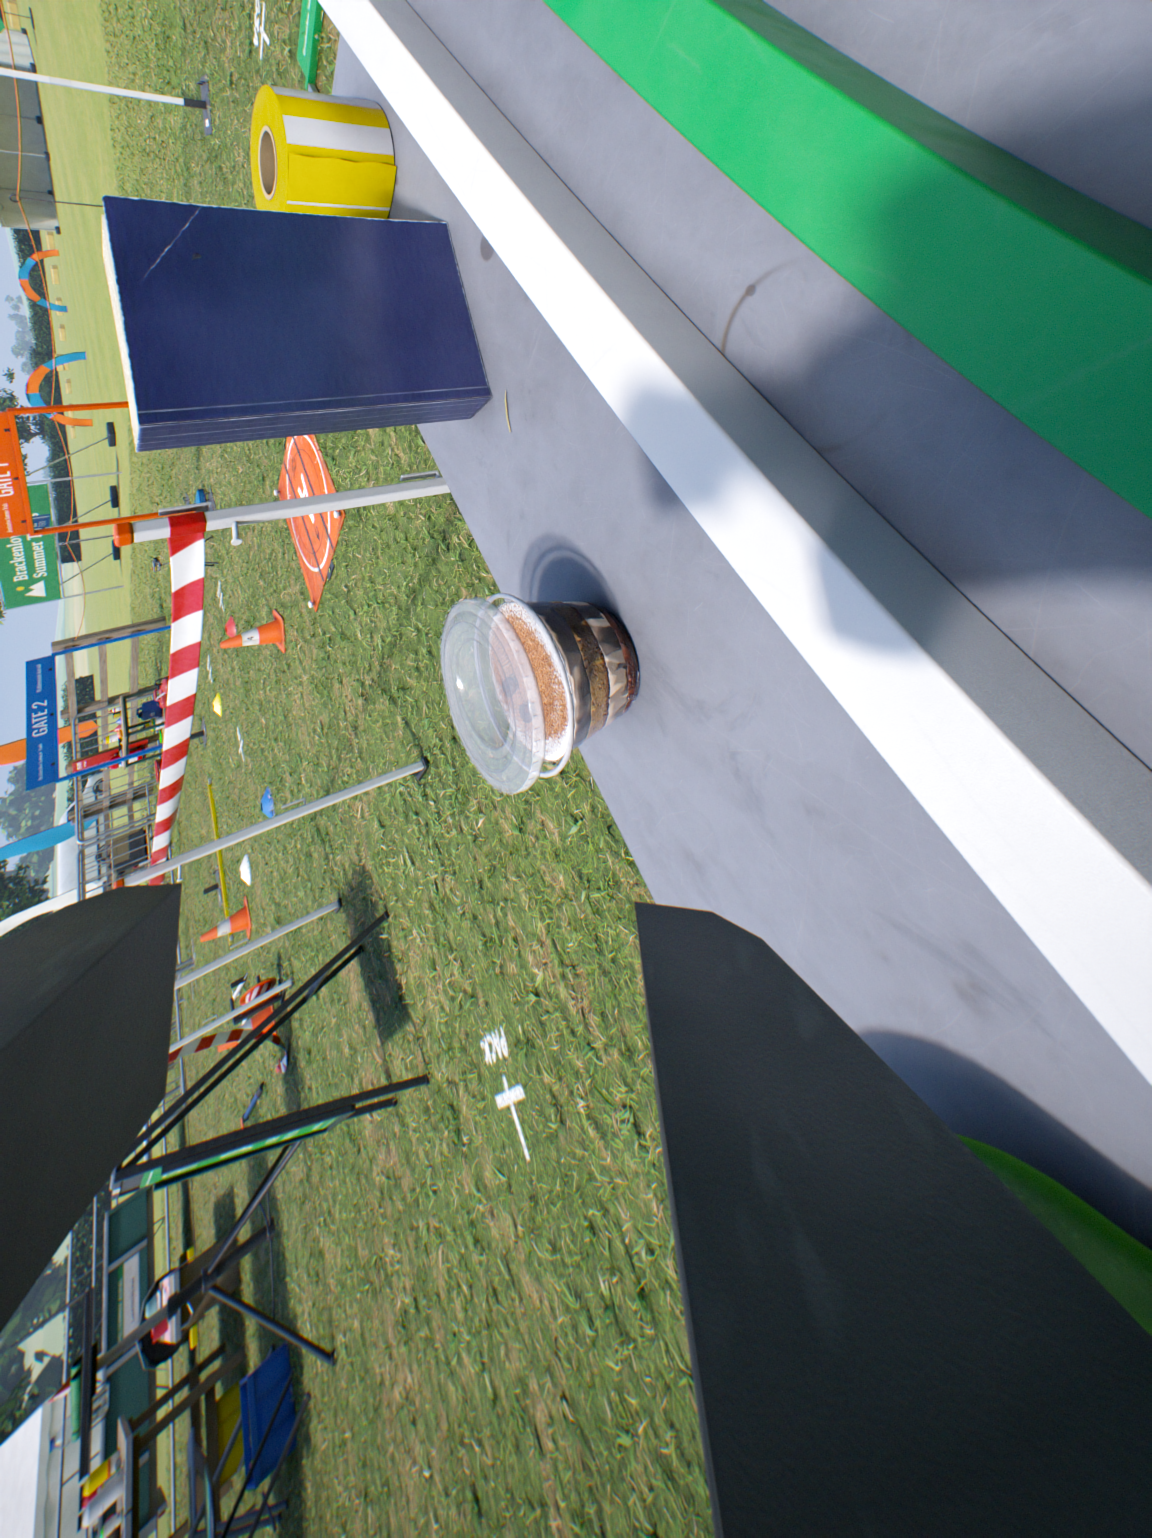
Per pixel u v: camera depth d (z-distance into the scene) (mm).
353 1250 3537
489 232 326
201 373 329
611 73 292
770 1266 60
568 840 1711
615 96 291
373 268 388
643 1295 1663
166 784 1681
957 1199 66
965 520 196
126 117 7463
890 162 174
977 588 196
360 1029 3269
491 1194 2253
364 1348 3456
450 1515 2703
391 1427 3186
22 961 103
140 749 9451
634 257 288
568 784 1648
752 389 243
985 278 160
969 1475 51
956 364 166
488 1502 2436
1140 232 160
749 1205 64
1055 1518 50
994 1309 59
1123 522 171
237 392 333
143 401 315
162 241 340
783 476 213
